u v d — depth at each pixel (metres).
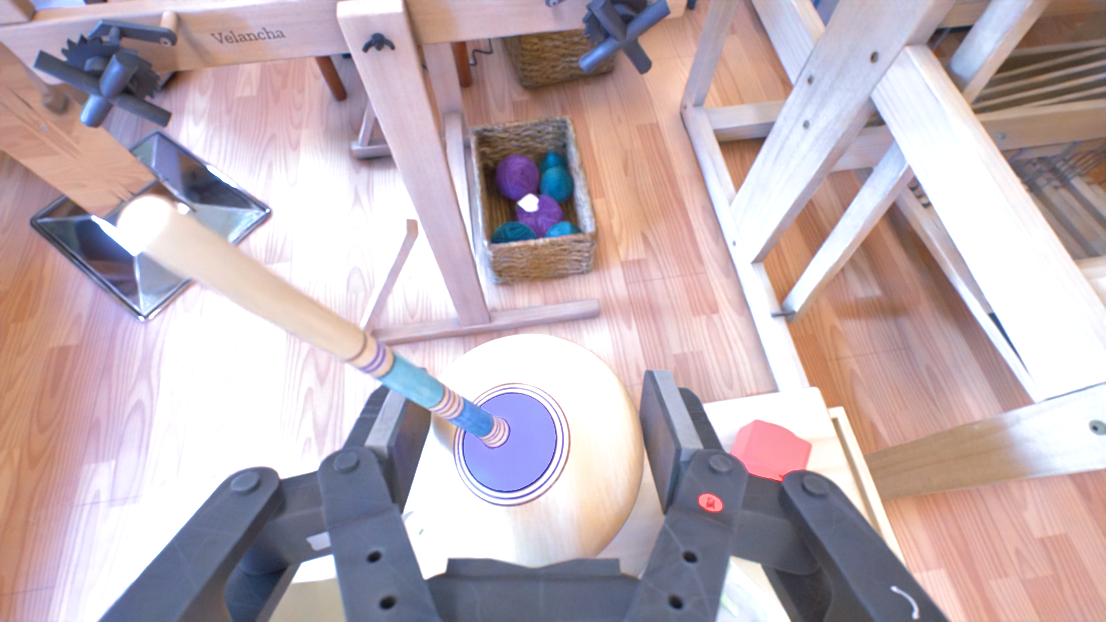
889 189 0.732
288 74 1.441
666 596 0.077
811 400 0.457
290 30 0.469
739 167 1.298
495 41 1.497
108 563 0.920
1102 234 1.007
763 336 1.074
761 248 1.033
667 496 0.124
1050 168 1.040
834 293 1.146
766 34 1.507
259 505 0.097
